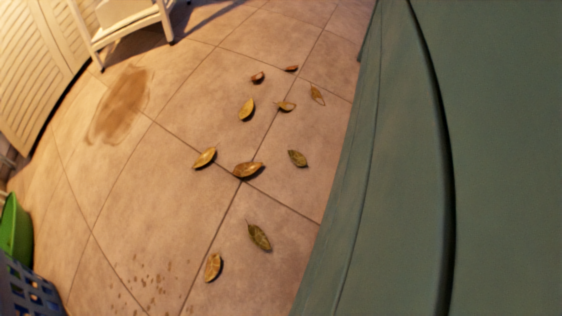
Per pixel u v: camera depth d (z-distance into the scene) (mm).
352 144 291
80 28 372
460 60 51
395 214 85
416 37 111
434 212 53
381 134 151
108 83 544
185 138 450
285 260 350
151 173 402
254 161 436
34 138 351
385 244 84
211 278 316
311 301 173
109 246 311
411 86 107
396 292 58
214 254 336
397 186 93
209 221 370
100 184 371
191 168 417
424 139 76
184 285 310
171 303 290
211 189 400
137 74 558
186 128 464
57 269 235
